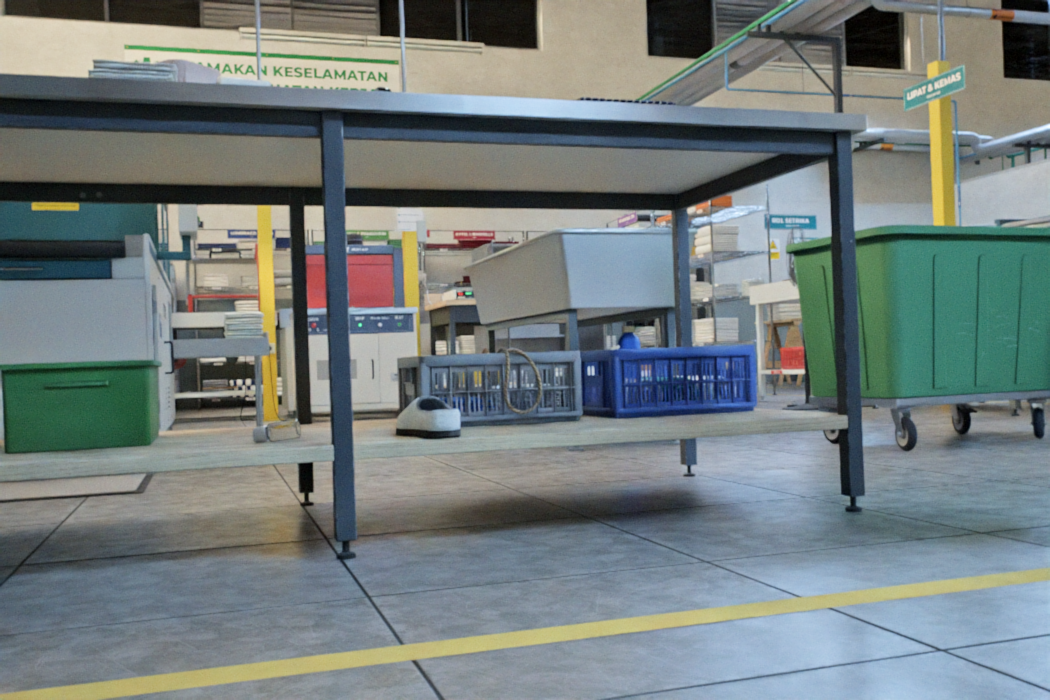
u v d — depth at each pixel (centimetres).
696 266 1011.4
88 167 237.5
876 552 180.7
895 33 1412.0
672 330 421.8
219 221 1114.3
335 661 125.0
